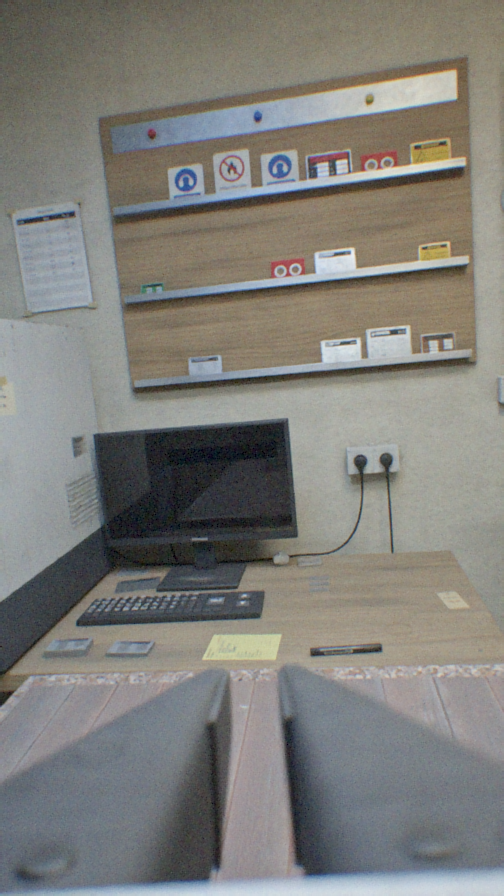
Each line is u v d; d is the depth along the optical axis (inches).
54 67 66.55
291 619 52.26
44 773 2.64
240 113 63.95
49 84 66.91
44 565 53.75
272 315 66.90
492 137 61.55
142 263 68.02
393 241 63.89
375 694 37.84
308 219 64.74
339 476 69.31
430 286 64.09
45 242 69.47
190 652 47.95
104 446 63.79
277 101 63.25
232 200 65.03
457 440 66.81
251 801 29.67
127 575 67.70
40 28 66.11
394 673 40.31
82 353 65.23
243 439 61.54
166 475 63.33
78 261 69.28
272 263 65.95
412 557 64.92
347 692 3.91
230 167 64.84
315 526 70.67
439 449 67.24
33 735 36.98
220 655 46.91
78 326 70.85
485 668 39.92
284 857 26.20
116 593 62.49
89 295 69.73
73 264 69.42
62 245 69.24
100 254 69.12
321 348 66.71
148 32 64.60
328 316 66.06
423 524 68.83
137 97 65.81
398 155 62.50
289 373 67.65
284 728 3.56
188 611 54.06
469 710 35.35
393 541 69.64
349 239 64.48
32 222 69.31
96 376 71.52
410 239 63.62
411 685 38.48
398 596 55.02
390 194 63.20
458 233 62.88
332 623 50.74
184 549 73.45
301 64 62.98
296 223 64.98
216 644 48.82
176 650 48.52
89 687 42.01
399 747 2.72
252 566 66.81
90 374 67.00
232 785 30.91
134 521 64.67
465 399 65.99
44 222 69.11
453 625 48.38
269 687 39.78
